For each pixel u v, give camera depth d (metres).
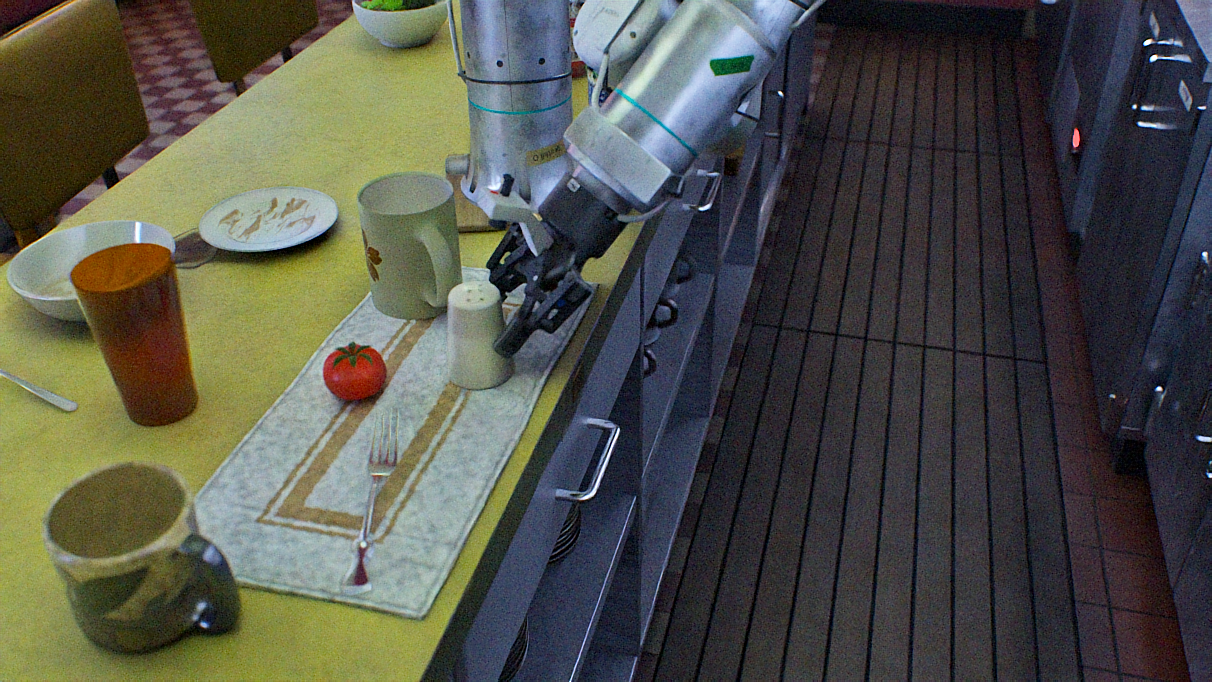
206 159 1.478
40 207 1.783
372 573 0.846
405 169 1.445
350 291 1.194
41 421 1.013
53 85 1.802
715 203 2.035
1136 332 2.144
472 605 0.857
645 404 1.783
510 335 1.012
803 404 2.552
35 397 1.043
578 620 1.411
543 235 1.004
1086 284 2.662
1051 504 2.265
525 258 1.040
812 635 1.990
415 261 1.100
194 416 1.016
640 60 0.986
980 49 4.476
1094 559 2.136
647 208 0.999
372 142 1.517
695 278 2.105
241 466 0.951
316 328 1.135
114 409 1.027
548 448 1.017
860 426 2.483
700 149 0.998
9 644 0.798
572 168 1.343
